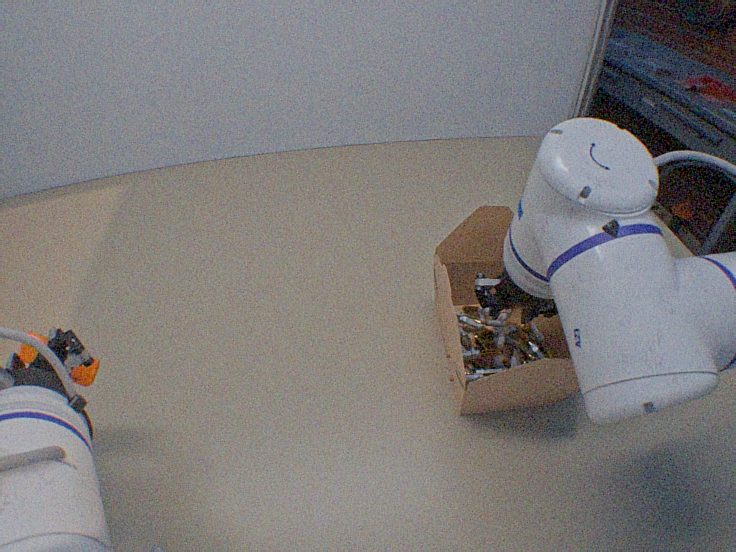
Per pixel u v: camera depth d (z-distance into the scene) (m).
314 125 1.019
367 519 0.432
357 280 0.711
